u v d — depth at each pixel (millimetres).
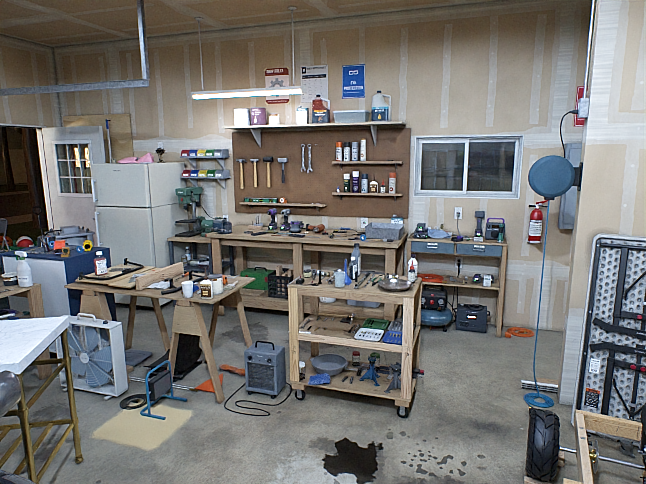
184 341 3504
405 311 2823
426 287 4775
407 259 4439
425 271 4747
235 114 4860
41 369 3527
